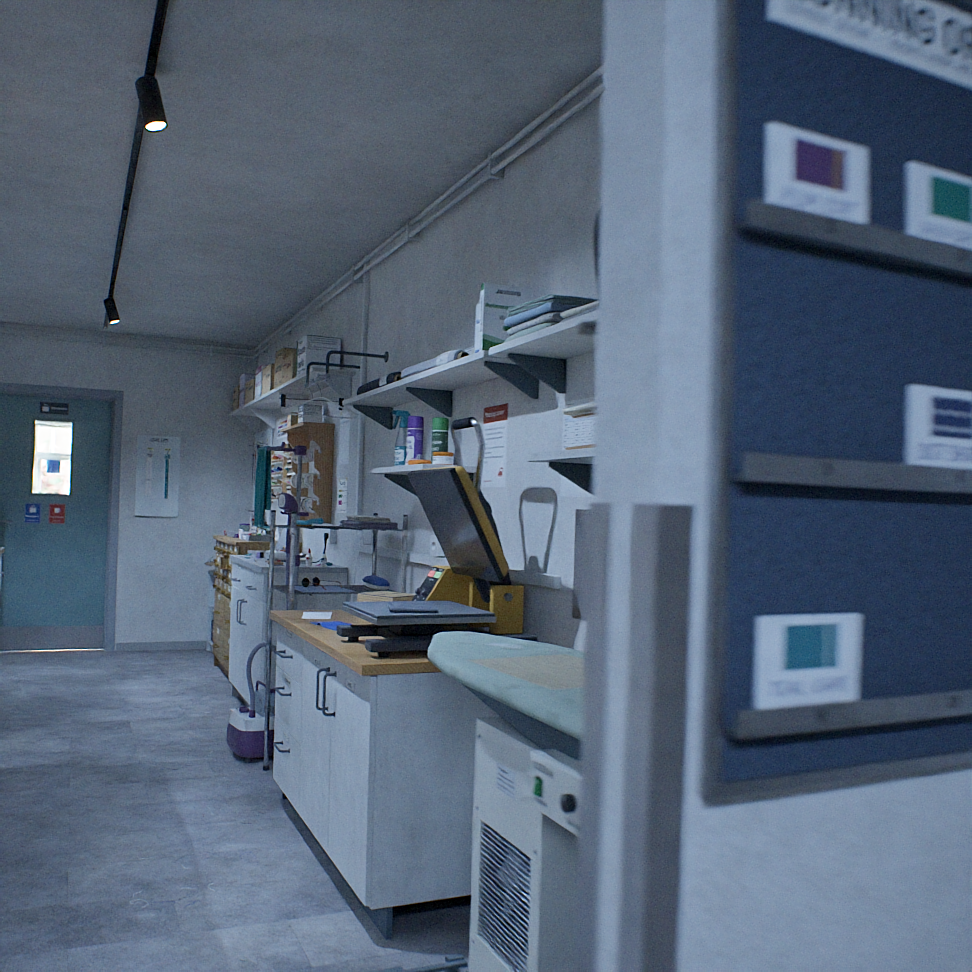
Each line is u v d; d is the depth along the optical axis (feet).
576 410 8.117
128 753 14.436
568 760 5.308
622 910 2.860
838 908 3.087
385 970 6.971
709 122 2.874
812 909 3.038
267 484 14.846
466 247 12.001
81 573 24.005
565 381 9.435
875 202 3.102
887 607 3.112
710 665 2.803
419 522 13.249
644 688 2.802
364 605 9.512
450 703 8.721
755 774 2.874
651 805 2.763
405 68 9.089
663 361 2.796
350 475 16.647
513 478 10.471
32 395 23.422
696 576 2.842
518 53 8.716
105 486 24.262
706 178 2.867
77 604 23.959
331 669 9.675
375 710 8.424
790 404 2.937
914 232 3.145
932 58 3.228
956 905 3.333
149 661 22.780
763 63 2.905
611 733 2.974
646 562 2.818
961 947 3.347
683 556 2.814
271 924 8.703
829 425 3.006
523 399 10.308
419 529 13.239
